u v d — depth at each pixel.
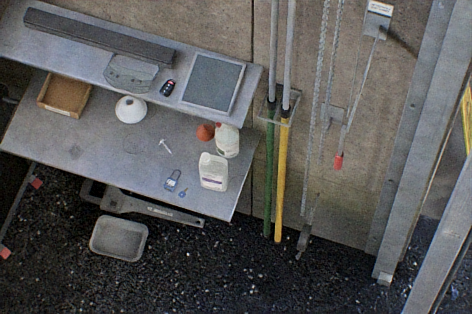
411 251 4.858
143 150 4.105
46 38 3.744
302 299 4.770
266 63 3.671
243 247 4.874
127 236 4.897
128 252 4.865
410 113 3.637
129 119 4.133
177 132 4.135
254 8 3.401
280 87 3.761
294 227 4.884
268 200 4.523
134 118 4.131
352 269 4.825
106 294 4.788
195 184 4.044
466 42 2.989
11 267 4.844
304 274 4.818
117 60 3.705
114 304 4.768
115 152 4.102
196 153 4.097
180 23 3.626
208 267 4.836
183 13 3.563
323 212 4.626
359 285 4.794
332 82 3.441
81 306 4.766
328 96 3.522
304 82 3.700
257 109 3.990
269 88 3.694
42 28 3.728
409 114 3.645
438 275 3.619
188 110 3.623
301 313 4.743
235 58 3.705
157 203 4.967
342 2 3.032
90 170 4.072
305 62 3.581
